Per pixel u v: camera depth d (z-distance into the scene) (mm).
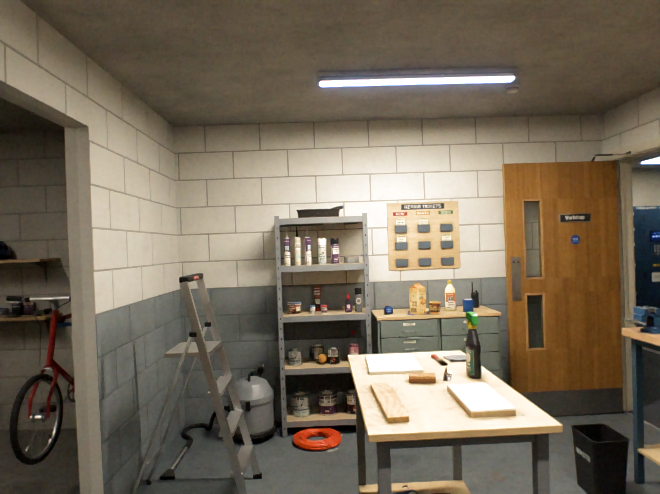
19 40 1927
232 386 3016
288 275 4052
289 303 3774
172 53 2534
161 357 3529
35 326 4009
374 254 4066
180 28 2252
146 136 3371
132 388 2962
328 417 3764
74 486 3007
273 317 4051
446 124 4072
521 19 2281
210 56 2595
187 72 2814
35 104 2109
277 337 4053
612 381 3914
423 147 4069
